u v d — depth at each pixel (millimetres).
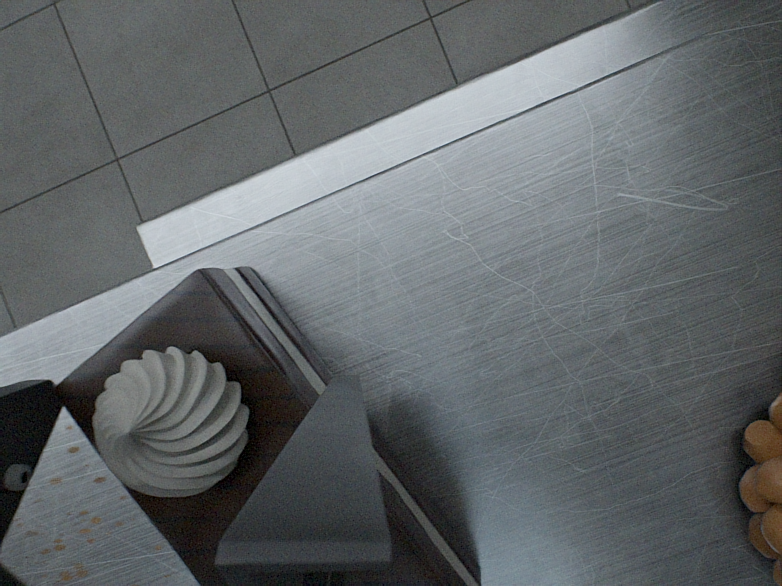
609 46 240
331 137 1108
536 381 198
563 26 1061
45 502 217
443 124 247
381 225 201
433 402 202
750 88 188
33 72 1160
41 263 1173
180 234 260
